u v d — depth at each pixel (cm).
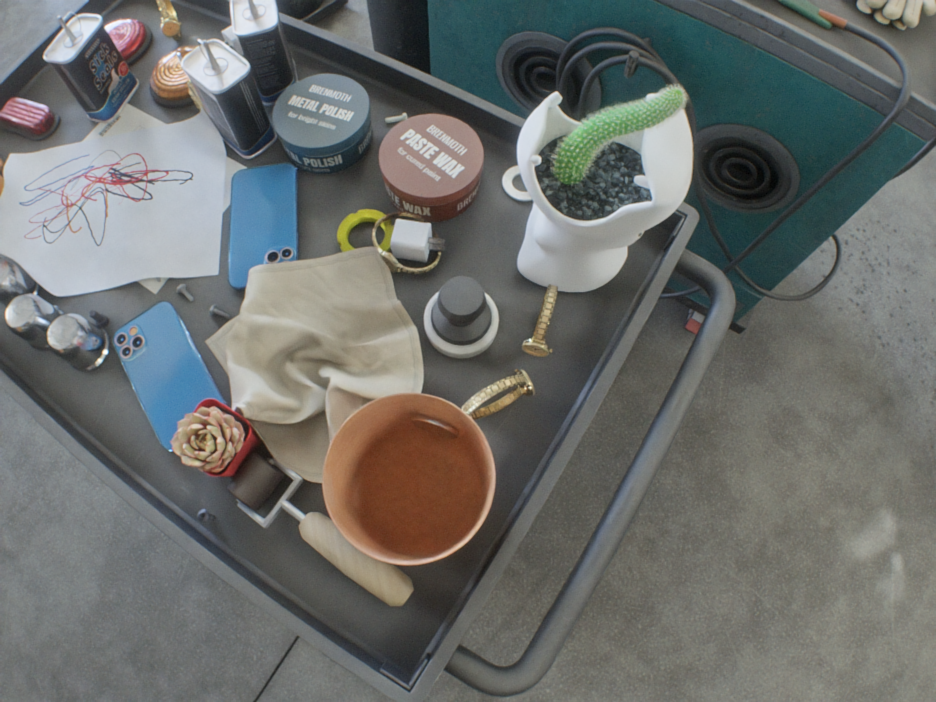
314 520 46.6
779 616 124.2
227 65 52.2
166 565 126.1
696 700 118.4
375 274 56.2
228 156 61.1
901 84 65.6
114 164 60.8
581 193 45.7
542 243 50.7
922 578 126.2
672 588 126.5
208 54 50.3
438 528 49.1
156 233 57.6
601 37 82.7
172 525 45.4
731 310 53.4
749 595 125.9
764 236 95.7
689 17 72.0
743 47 71.5
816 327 147.6
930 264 155.3
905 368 144.3
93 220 58.4
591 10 79.2
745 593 126.0
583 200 45.6
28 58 63.1
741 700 118.1
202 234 57.9
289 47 66.5
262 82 60.0
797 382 142.6
